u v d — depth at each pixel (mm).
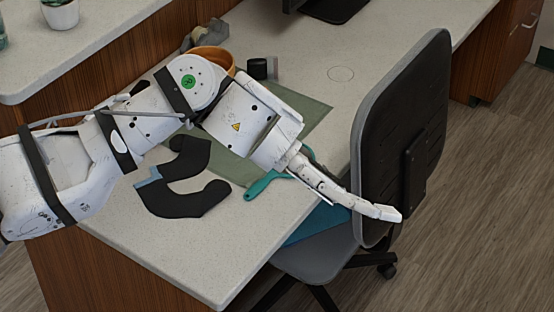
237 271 1576
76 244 1770
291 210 1701
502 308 2386
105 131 1026
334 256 1955
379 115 1564
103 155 1028
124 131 1029
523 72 3284
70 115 1042
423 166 1835
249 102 1001
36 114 1794
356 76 2062
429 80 1733
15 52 1623
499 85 3033
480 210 2692
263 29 2230
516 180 2802
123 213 1696
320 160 1820
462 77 3049
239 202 1720
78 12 1681
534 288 2442
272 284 2457
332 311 2254
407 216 1861
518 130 3006
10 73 1569
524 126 3024
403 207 1843
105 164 1034
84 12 1737
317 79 2053
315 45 2170
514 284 2454
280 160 1022
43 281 2064
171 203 1713
